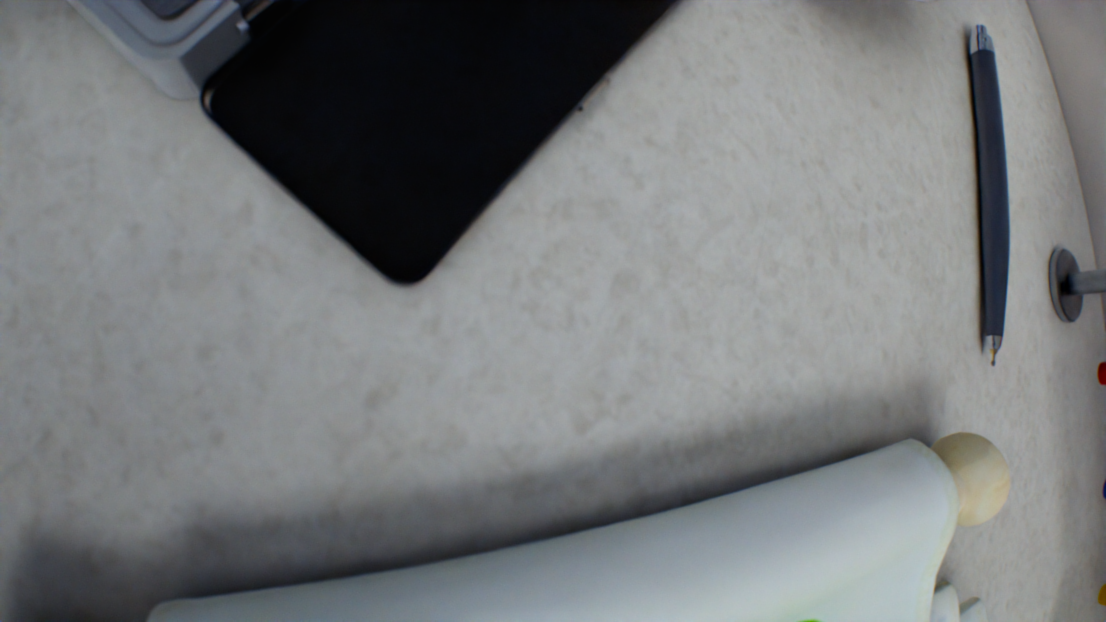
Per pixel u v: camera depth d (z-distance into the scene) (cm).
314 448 9.3
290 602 7.7
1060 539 17.6
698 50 12.9
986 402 15.9
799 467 12.7
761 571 9.3
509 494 10.4
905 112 15.7
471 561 8.8
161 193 8.8
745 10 13.7
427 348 10.1
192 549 8.4
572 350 11.0
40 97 8.0
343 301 9.7
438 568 8.6
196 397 8.7
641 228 11.8
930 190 15.7
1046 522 17.1
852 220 14.2
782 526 9.9
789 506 10.3
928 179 15.7
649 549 9.2
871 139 14.8
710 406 12.0
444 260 10.4
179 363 8.6
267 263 9.3
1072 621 18.0
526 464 10.5
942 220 15.7
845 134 14.4
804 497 10.5
